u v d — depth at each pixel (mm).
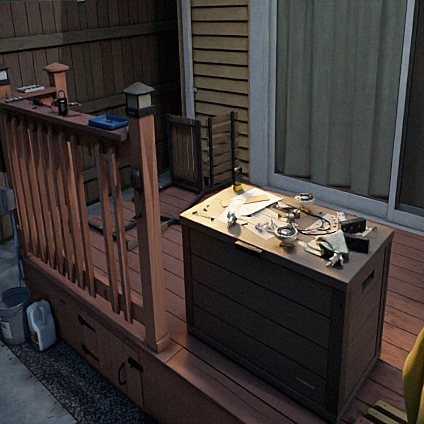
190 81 4473
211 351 2298
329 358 1792
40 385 2795
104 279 2552
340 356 1752
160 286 2240
